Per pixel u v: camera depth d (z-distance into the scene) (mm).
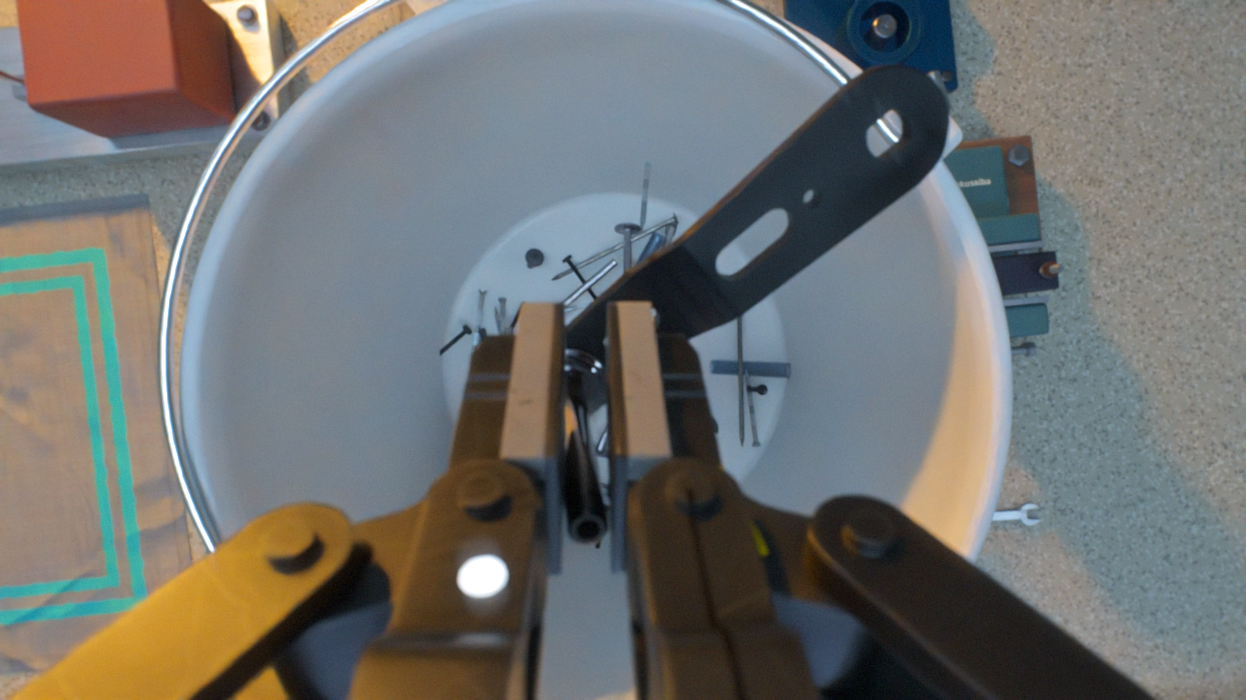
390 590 75
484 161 405
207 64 497
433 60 285
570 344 143
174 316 266
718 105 345
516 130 385
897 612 69
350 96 273
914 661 69
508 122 371
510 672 58
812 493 425
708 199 494
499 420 97
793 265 137
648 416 92
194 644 64
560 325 108
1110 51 551
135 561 557
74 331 555
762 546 81
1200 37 550
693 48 297
